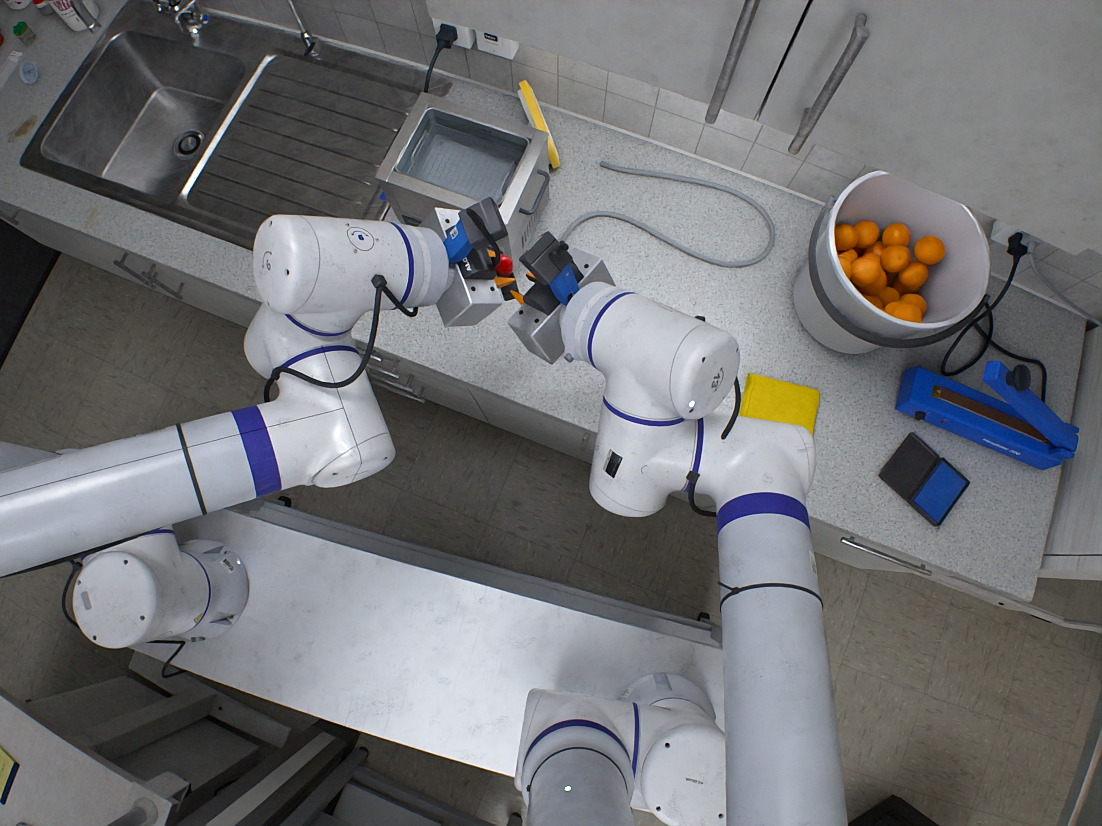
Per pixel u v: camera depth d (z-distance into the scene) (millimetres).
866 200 1026
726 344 609
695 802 857
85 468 536
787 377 1139
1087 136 486
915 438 1113
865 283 992
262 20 1297
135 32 1306
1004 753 1816
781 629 537
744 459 676
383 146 1236
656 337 622
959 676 1870
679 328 617
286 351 675
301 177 1225
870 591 1927
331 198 1215
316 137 1244
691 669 1162
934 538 1079
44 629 1882
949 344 1154
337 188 1220
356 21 1202
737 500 648
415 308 740
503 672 1160
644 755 879
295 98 1262
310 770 1486
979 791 1793
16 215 1461
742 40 513
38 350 2082
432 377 1466
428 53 1227
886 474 1100
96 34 1309
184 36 1298
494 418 1725
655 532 1964
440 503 1980
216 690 1840
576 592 1727
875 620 1908
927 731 1836
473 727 1140
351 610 1182
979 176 593
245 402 2045
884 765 1816
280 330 678
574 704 930
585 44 644
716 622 1908
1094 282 1067
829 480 1100
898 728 1839
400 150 1003
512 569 1939
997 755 1816
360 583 1192
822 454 1110
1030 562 1069
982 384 1138
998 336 1158
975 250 953
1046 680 1862
